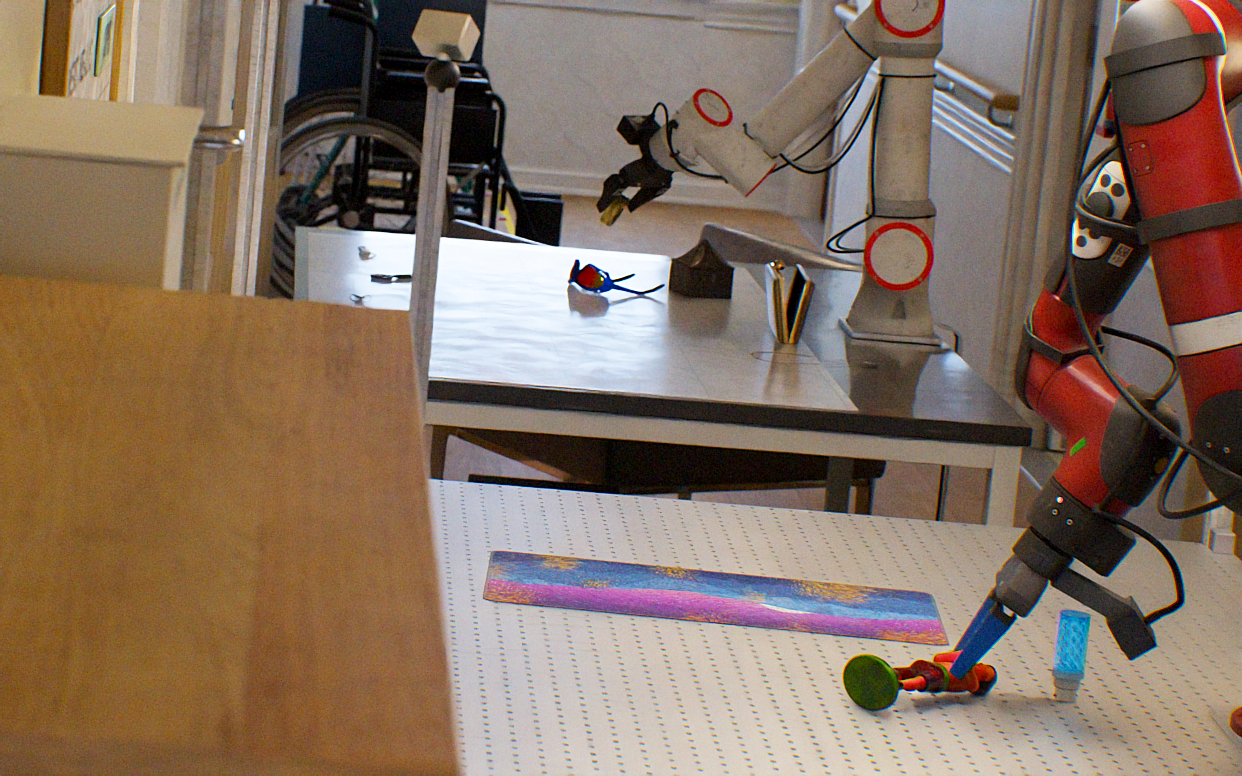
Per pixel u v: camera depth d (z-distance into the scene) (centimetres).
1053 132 949.4
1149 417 352.1
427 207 283.2
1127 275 372.6
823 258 761.9
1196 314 347.1
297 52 1412.1
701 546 440.0
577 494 464.2
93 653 130.9
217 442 170.8
